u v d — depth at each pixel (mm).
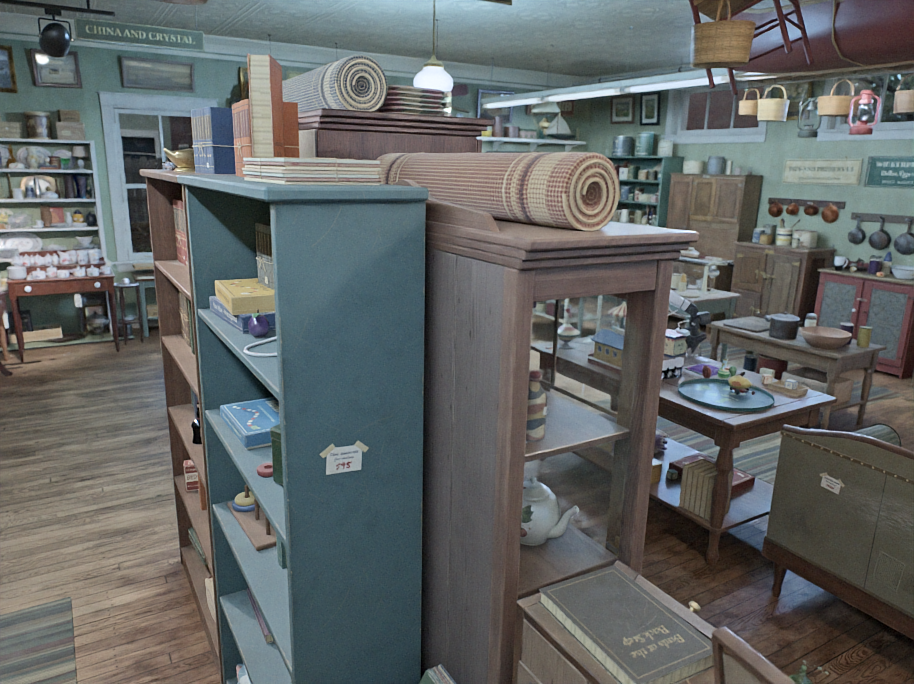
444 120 2055
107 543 3271
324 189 1186
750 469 4238
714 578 3102
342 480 1356
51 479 3906
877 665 2575
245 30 6746
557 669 1130
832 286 6647
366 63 1964
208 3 5619
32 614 2746
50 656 2517
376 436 1373
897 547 2456
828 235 7069
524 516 1475
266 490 1568
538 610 1197
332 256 1237
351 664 1473
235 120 1819
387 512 1430
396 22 6200
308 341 1251
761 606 2910
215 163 2087
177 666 2489
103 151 6899
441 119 2049
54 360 6185
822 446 2663
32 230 6499
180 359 2510
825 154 7003
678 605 1203
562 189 1210
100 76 6738
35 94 6502
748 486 3562
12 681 2393
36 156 6478
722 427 3027
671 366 3506
